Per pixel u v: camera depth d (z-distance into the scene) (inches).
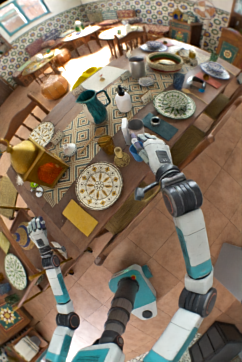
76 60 66.22
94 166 25.76
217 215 49.67
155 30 41.20
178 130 24.61
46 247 22.57
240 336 33.80
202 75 23.91
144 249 53.12
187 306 12.61
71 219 26.39
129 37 24.34
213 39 35.78
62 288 22.28
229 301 46.16
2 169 67.63
